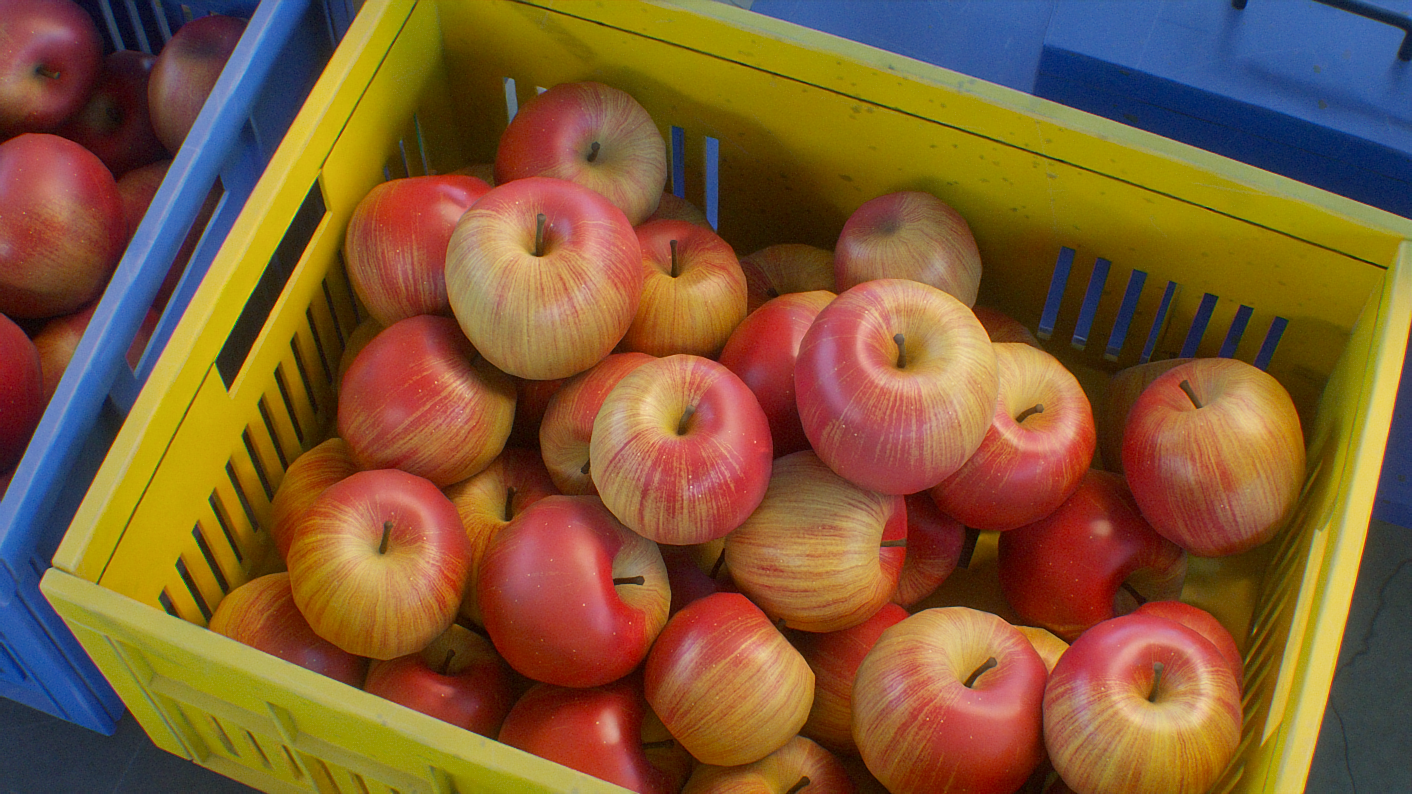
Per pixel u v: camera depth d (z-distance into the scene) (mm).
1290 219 850
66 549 751
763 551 821
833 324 790
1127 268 926
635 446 789
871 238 895
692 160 979
